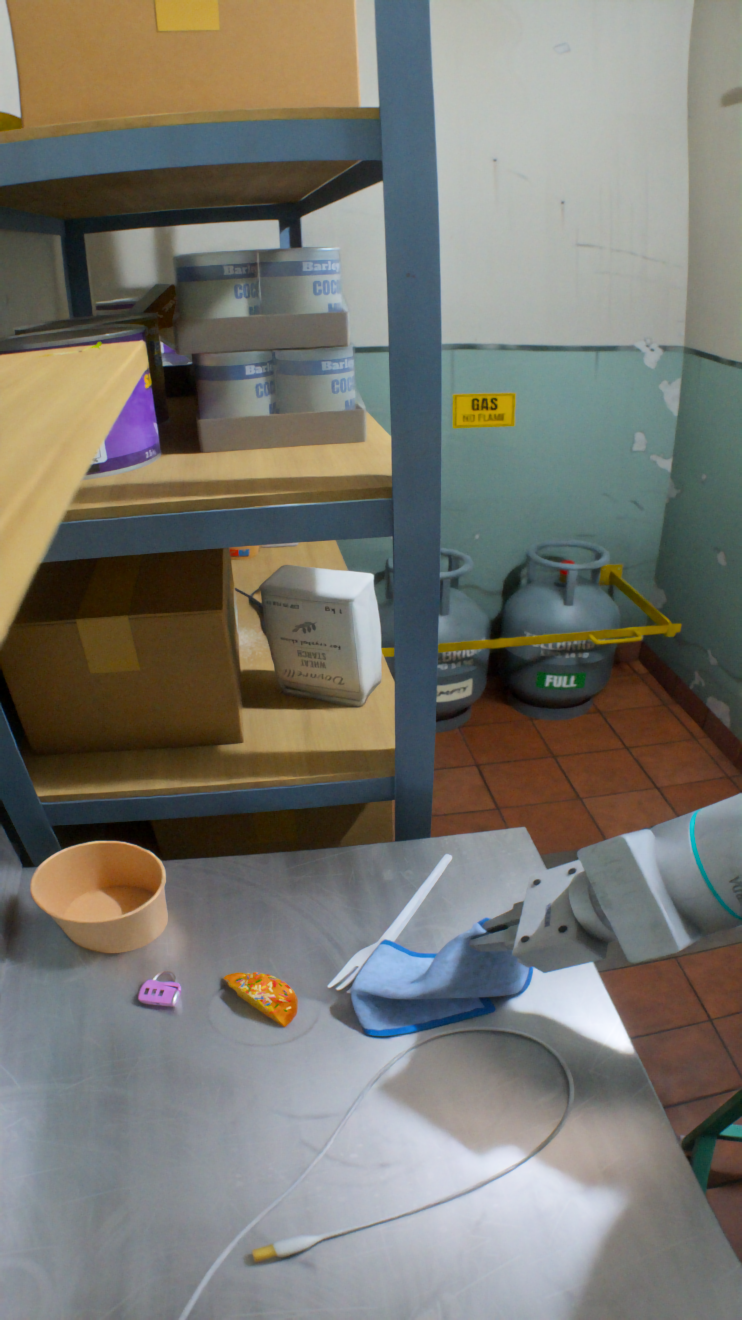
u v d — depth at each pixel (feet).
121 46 1.688
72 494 0.821
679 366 7.021
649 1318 1.196
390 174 1.703
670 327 6.788
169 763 2.862
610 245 6.290
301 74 1.834
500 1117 1.678
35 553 0.649
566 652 7.349
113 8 1.625
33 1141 1.582
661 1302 1.214
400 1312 1.212
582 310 6.630
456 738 7.749
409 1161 1.560
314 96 1.883
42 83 1.704
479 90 5.364
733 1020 4.501
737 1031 4.405
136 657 2.701
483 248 6.227
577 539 7.971
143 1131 1.644
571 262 6.361
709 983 4.842
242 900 2.471
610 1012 1.984
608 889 1.560
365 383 6.828
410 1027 1.975
